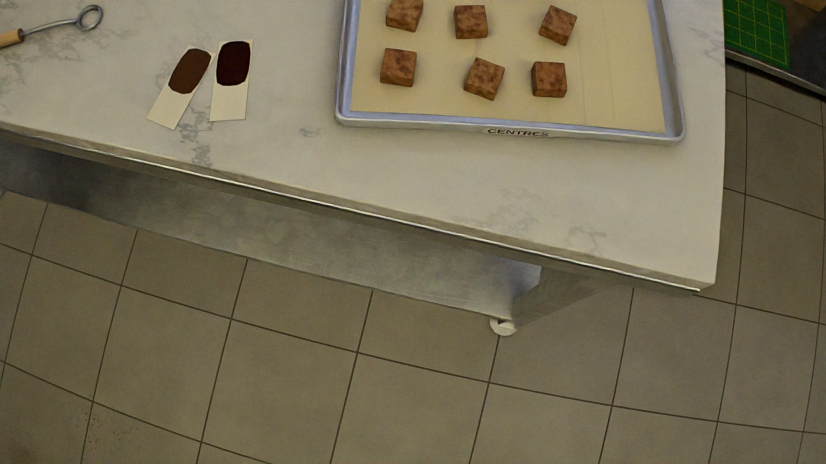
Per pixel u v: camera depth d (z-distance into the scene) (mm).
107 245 1388
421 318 1352
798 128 1482
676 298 1362
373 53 510
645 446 1274
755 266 1381
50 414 1279
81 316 1343
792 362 1316
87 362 1315
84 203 1208
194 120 499
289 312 1353
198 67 509
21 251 1382
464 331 1345
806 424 1273
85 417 1281
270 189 510
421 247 1188
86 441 1266
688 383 1310
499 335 1343
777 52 1316
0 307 1343
